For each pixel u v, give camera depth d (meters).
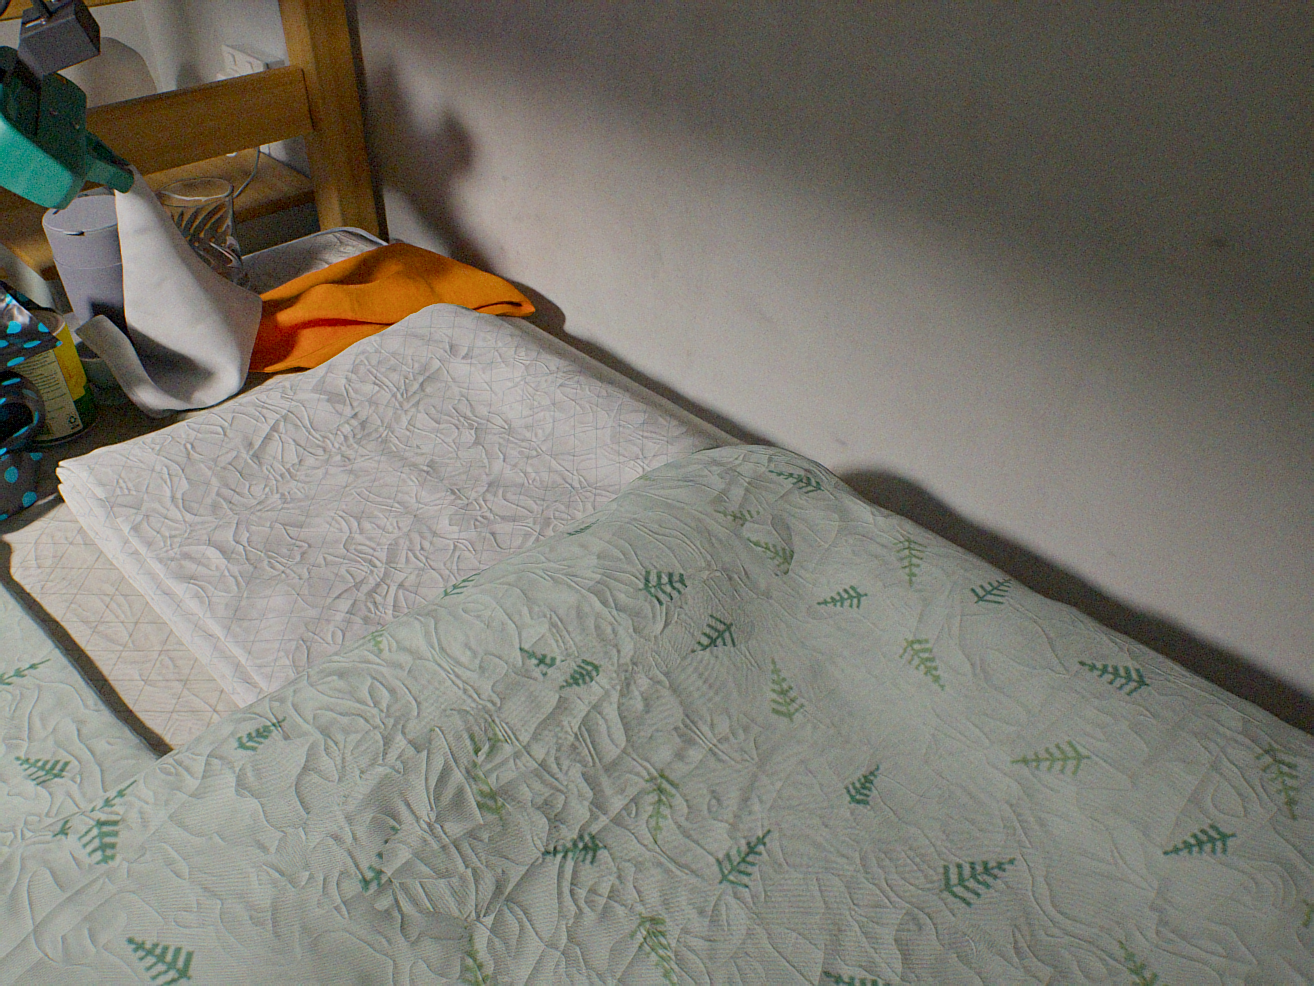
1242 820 0.579
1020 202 0.752
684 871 0.594
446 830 0.562
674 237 1.025
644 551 0.683
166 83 1.730
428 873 0.550
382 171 1.363
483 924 0.551
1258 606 0.759
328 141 1.289
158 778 0.568
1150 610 0.826
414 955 0.530
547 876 0.578
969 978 0.552
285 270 1.214
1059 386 0.795
